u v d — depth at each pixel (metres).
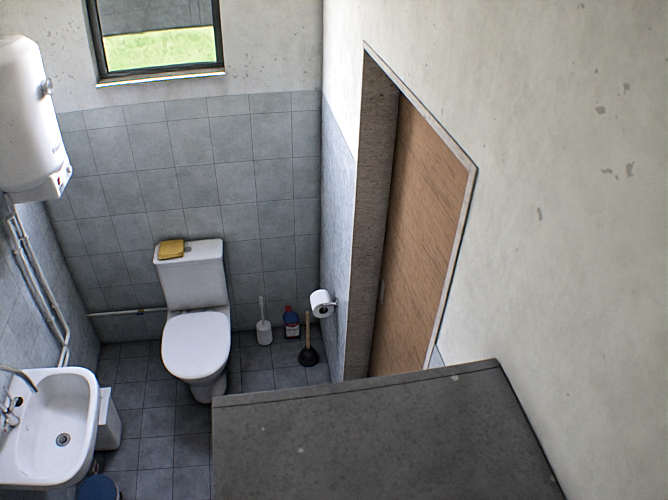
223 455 0.595
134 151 2.218
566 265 0.534
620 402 0.443
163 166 2.297
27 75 1.461
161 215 2.471
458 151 0.800
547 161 0.552
